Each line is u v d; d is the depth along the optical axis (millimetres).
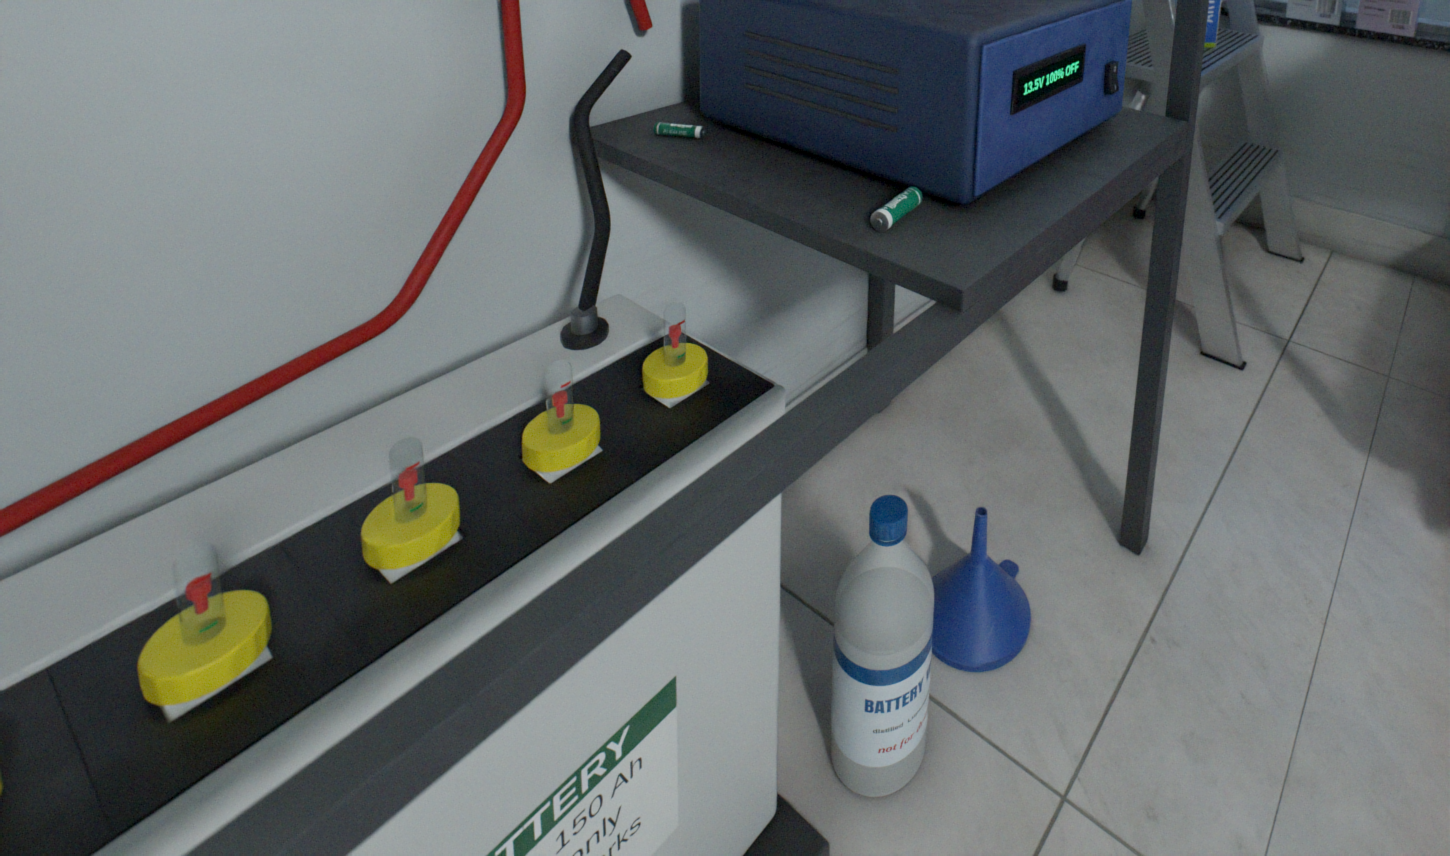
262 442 550
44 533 469
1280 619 846
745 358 924
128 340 486
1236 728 737
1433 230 1552
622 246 764
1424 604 872
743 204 587
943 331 472
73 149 455
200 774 316
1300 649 815
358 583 397
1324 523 971
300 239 551
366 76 568
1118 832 655
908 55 582
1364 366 1280
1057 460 1048
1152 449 890
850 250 533
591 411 496
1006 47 576
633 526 327
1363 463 1072
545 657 280
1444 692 780
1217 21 1446
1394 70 1554
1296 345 1325
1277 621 843
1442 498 1020
